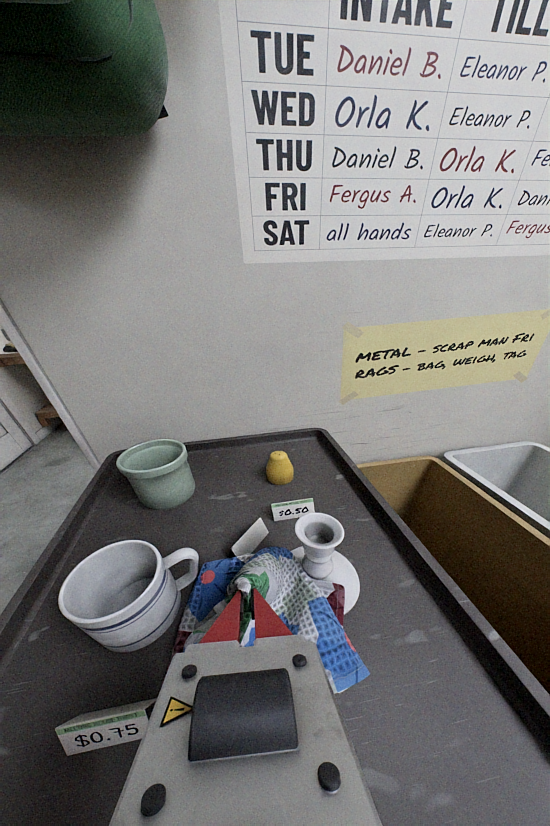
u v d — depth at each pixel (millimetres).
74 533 390
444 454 726
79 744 200
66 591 241
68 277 408
